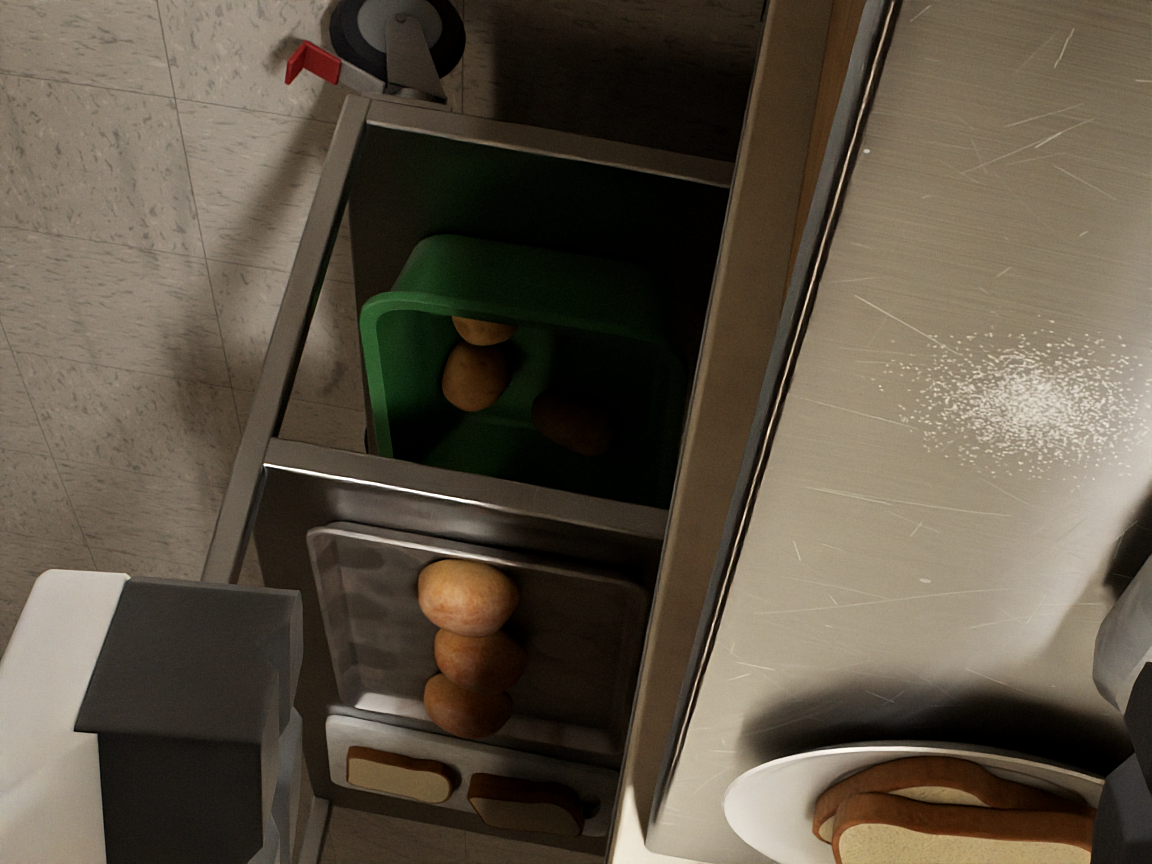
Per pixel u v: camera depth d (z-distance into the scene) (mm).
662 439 1893
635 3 1757
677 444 1896
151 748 97
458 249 1780
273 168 2079
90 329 2456
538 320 1728
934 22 430
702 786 923
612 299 1766
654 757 1054
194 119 2013
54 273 2340
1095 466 599
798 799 892
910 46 439
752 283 1166
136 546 3072
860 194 494
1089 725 785
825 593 712
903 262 518
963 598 698
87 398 2633
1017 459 603
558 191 1713
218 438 2688
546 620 1720
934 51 439
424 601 1629
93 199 2178
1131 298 515
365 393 2101
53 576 107
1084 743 803
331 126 1995
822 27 1242
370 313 1757
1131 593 636
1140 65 431
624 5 1761
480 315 1734
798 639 753
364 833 4321
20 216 2230
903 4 426
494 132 1665
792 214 1187
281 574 1721
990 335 543
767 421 610
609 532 1547
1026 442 593
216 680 101
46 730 95
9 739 94
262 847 106
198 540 3015
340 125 1651
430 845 4323
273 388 1555
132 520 2983
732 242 1175
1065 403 569
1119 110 447
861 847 864
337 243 2199
